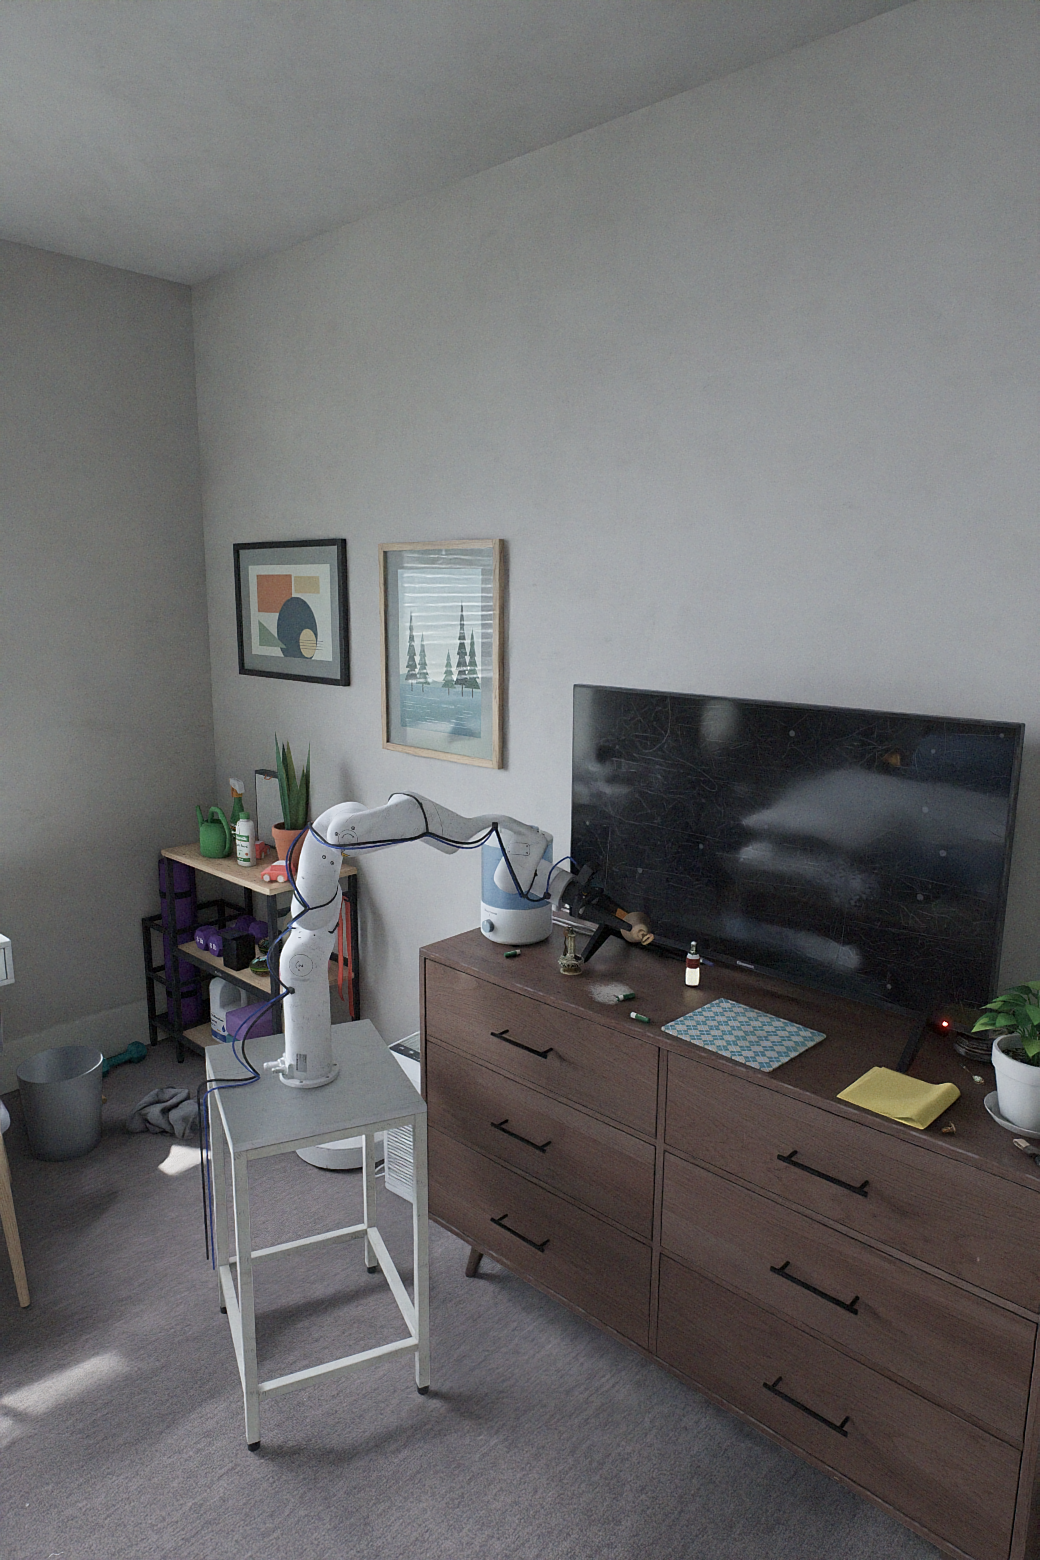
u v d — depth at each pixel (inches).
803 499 79.81
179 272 130.33
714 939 82.59
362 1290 95.20
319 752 130.13
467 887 113.79
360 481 117.10
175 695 142.52
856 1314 64.00
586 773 89.69
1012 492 69.25
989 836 66.33
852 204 74.07
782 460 80.59
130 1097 130.84
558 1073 81.80
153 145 92.84
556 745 101.53
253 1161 116.45
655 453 88.75
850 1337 66.24
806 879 76.04
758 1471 75.94
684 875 83.80
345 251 113.47
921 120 70.04
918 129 70.26
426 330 106.29
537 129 89.07
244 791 137.31
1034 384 67.42
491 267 98.91
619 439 91.19
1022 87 65.56
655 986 83.34
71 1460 76.48
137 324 131.42
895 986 72.28
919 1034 70.10
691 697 80.97
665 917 85.77
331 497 121.24
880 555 76.17
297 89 82.21
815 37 73.95
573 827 91.64
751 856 79.09
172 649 141.23
